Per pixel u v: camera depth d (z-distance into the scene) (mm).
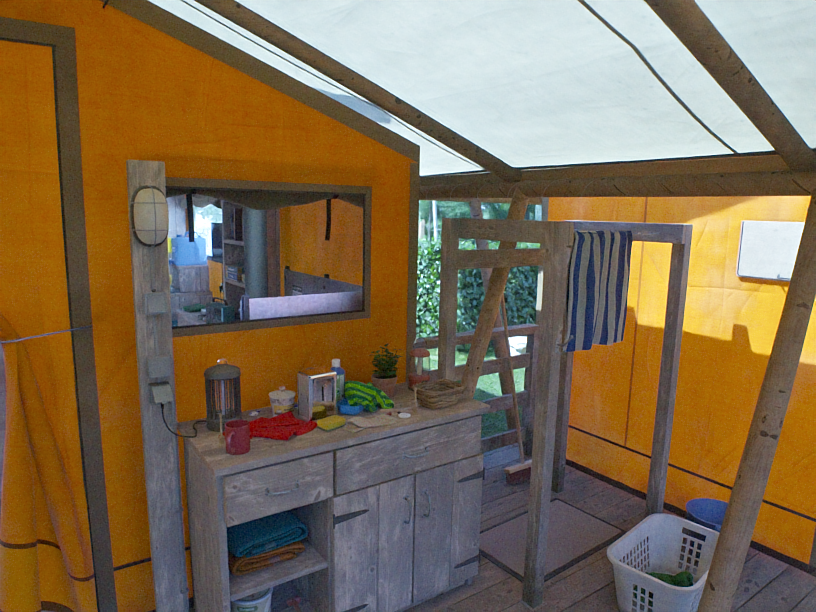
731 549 1918
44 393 2034
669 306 2815
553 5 1677
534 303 7585
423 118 2800
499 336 3739
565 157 2832
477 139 2991
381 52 2300
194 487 2100
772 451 1920
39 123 1862
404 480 2262
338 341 2653
